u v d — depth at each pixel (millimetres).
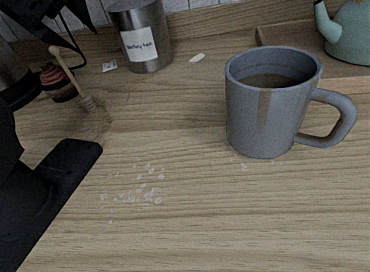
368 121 225
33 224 191
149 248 173
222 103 293
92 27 337
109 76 423
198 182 210
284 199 182
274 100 156
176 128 273
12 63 378
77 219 205
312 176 192
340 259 145
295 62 192
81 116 336
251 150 207
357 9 268
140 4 331
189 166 226
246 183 199
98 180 235
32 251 190
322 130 228
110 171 241
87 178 240
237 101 176
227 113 206
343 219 163
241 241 165
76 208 214
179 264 161
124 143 271
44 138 311
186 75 368
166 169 229
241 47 408
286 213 173
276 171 203
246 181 201
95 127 307
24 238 189
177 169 226
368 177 182
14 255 179
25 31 523
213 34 478
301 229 163
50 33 284
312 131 229
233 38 445
